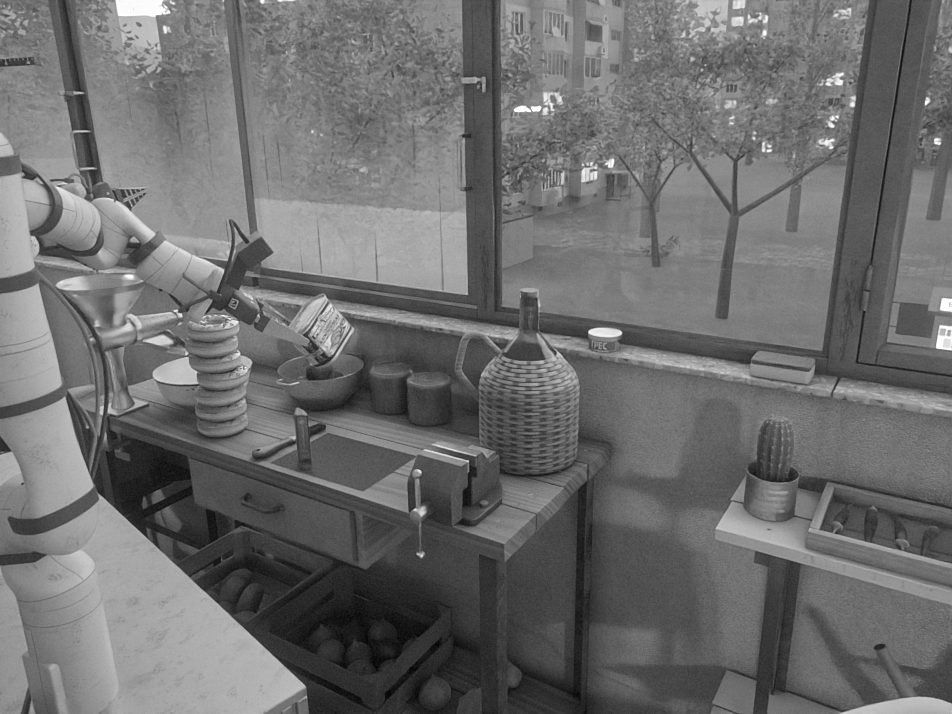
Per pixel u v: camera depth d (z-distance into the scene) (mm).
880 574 1125
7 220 812
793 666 1490
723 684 1515
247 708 1017
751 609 1505
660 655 1650
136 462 2138
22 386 855
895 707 899
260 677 1071
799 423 1357
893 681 1257
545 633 1810
